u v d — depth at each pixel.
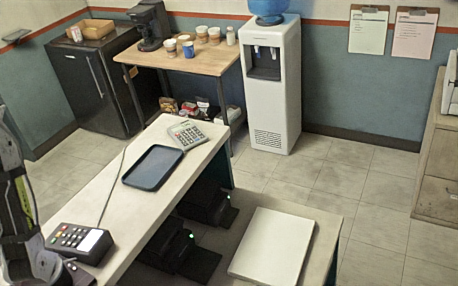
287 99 2.483
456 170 1.880
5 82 2.735
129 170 1.178
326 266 1.182
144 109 3.252
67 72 2.936
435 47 2.184
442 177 1.940
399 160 2.601
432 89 2.334
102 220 1.036
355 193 2.404
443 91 1.931
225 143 1.366
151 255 1.194
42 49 2.957
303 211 1.371
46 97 3.066
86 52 2.690
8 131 0.691
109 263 0.918
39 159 3.101
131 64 2.737
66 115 3.275
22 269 0.748
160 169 1.177
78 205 1.095
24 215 0.741
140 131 3.265
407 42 2.235
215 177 1.503
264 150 2.824
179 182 1.124
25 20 2.788
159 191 1.103
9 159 0.728
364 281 1.916
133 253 0.951
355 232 2.164
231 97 3.133
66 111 3.268
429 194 2.038
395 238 2.100
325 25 2.409
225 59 2.499
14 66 2.775
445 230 2.101
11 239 0.735
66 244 0.927
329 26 2.401
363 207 2.305
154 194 1.095
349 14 2.301
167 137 1.320
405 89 2.414
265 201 1.431
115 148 3.104
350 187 2.450
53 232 0.985
